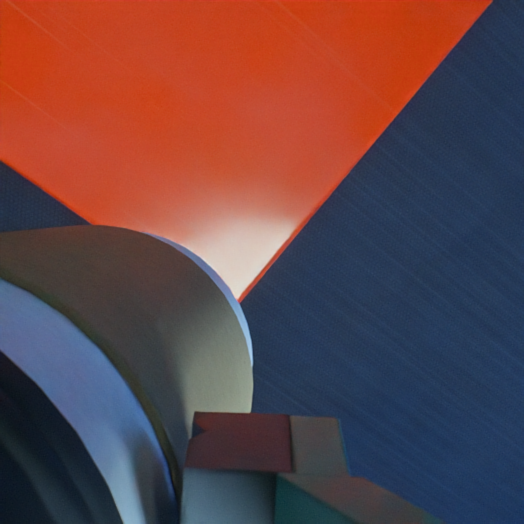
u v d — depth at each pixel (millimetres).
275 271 1332
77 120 315
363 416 1433
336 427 100
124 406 104
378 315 1386
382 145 1306
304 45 322
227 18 314
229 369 145
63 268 119
